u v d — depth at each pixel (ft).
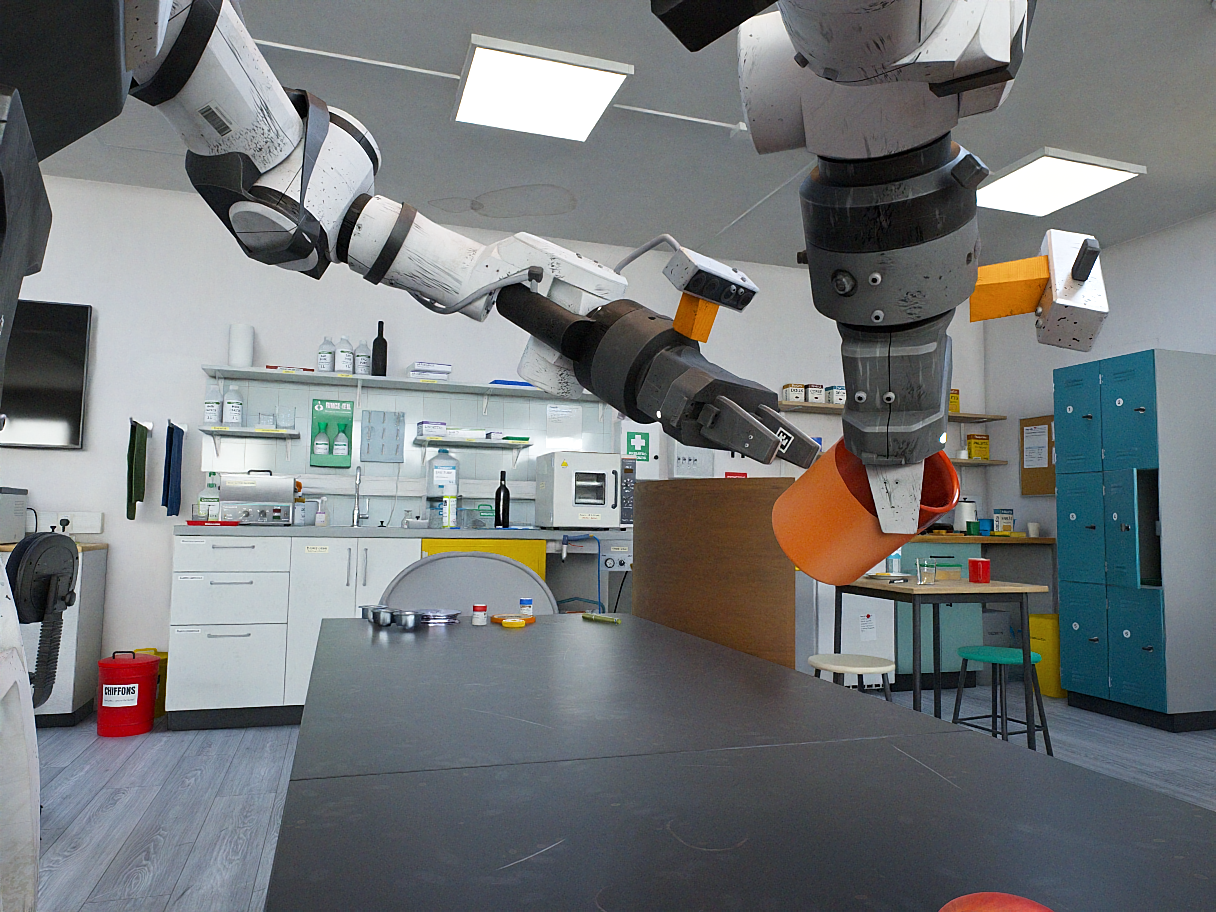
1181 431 13.172
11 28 0.872
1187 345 14.306
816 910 1.471
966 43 1.013
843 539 1.753
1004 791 2.155
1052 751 10.613
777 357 17.256
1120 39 9.146
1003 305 1.429
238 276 14.146
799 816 1.945
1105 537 13.821
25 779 1.057
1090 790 2.174
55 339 12.983
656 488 7.605
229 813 8.570
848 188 1.330
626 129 11.474
